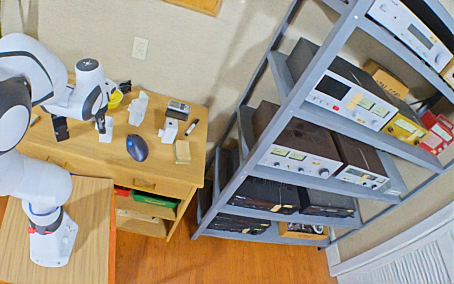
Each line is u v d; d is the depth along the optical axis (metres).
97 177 0.955
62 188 0.477
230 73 1.175
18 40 0.260
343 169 1.128
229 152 1.562
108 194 0.874
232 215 1.489
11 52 0.249
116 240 1.401
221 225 1.505
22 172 0.376
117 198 1.200
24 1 0.787
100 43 1.015
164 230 1.484
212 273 1.500
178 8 0.920
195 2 0.893
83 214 0.781
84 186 0.851
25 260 0.582
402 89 1.062
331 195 1.464
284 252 1.807
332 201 1.430
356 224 1.563
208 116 1.387
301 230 1.744
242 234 1.623
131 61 1.103
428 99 1.225
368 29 0.538
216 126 1.447
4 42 0.249
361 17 0.513
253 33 1.014
